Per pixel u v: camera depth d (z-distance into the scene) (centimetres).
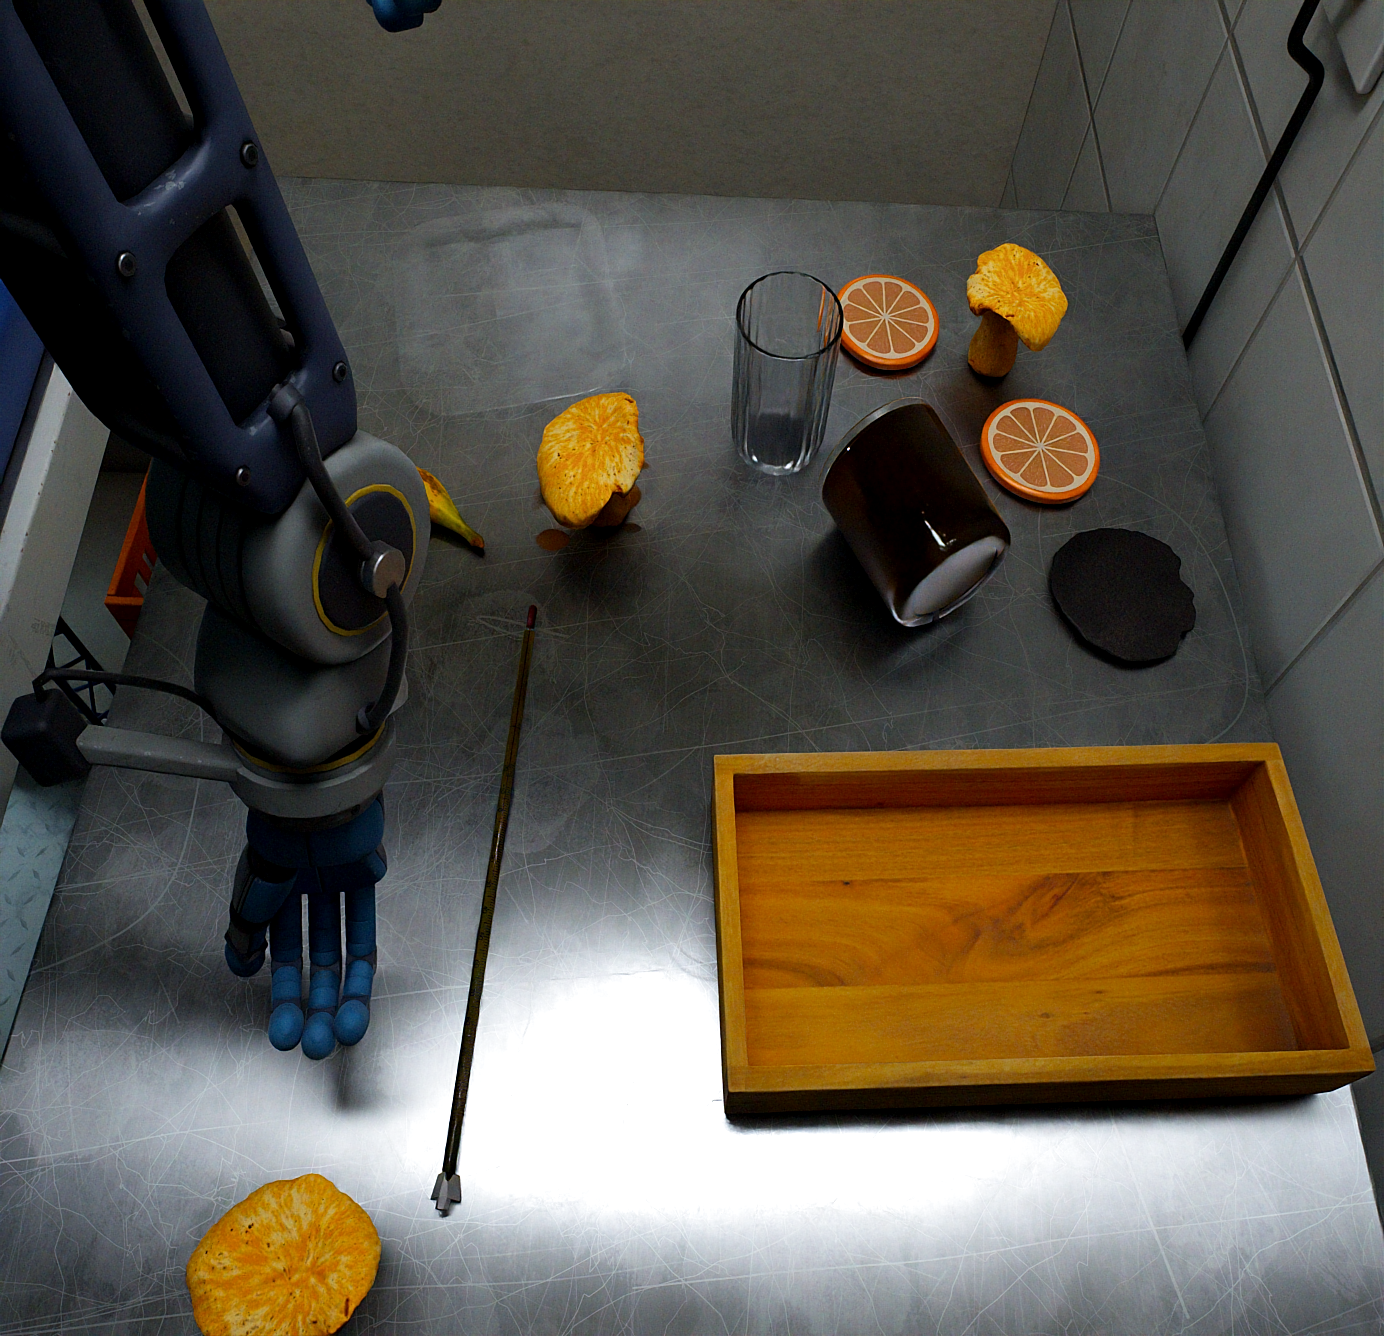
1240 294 73.1
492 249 80.6
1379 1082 55.3
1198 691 64.1
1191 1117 53.4
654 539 68.9
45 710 35.4
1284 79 68.5
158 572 67.6
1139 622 65.5
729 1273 50.3
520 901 58.2
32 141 23.1
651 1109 53.5
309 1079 54.1
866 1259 50.6
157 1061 54.4
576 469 63.9
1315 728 62.2
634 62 123.0
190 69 25.5
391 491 35.8
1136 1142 52.9
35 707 35.6
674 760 62.0
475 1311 49.6
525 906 58.1
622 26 119.8
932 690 64.1
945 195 134.5
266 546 33.2
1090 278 79.5
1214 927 56.5
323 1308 43.9
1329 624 61.3
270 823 40.9
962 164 131.0
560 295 78.5
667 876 58.9
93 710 130.3
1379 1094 55.3
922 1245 50.8
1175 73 84.8
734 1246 50.8
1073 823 59.1
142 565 147.8
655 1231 51.1
